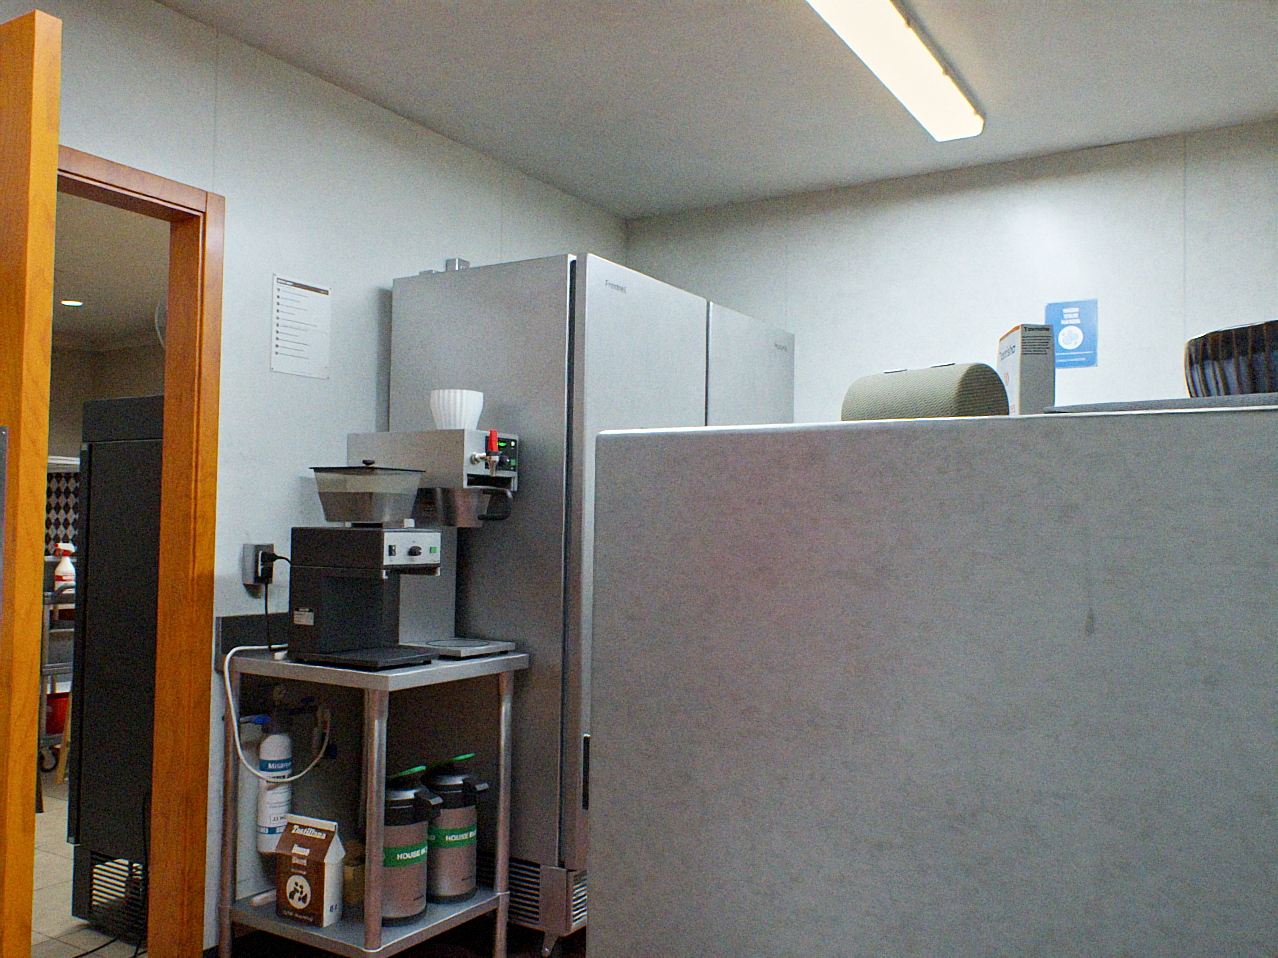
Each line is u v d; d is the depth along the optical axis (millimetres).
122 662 3210
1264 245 3410
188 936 2823
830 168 3945
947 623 361
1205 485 323
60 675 6582
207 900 2888
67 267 6169
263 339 3046
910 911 364
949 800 359
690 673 412
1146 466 331
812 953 382
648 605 422
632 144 3733
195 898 2841
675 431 420
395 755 3312
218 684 2918
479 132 3644
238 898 2972
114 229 5335
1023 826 346
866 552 377
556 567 3021
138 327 8078
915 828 365
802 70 3106
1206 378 618
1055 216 3743
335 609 2756
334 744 3154
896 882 367
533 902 3024
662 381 3344
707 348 3623
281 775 2959
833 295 4160
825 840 381
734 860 399
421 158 3591
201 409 2858
